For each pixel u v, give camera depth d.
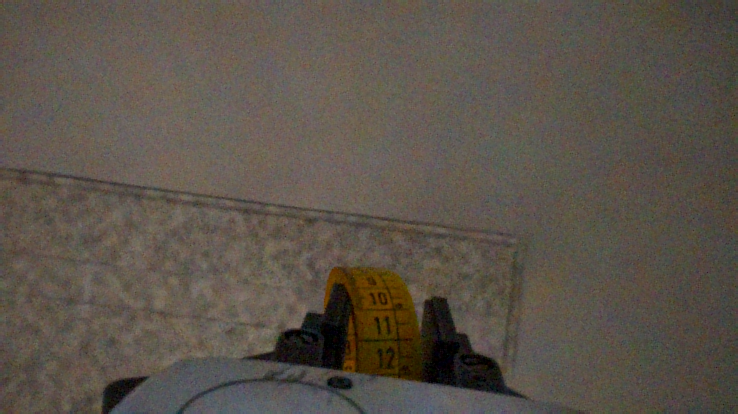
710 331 0.394
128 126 0.400
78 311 0.379
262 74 0.407
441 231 0.393
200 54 0.408
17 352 0.375
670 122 0.412
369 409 0.095
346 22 0.414
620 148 0.408
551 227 0.400
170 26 0.410
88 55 0.406
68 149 0.397
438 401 0.103
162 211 0.389
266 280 0.385
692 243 0.401
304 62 0.409
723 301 0.397
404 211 0.398
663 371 0.390
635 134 0.410
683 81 0.416
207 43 0.409
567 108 0.411
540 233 0.399
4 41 0.405
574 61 0.415
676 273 0.398
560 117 0.410
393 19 0.415
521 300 0.393
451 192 0.401
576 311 0.393
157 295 0.382
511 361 0.383
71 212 0.387
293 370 0.111
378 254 0.390
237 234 0.389
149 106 0.402
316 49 0.411
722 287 0.398
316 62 0.410
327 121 0.405
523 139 0.407
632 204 0.403
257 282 0.385
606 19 0.420
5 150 0.396
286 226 0.390
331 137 0.403
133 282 0.383
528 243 0.398
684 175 0.407
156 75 0.405
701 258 0.400
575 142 0.408
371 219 0.393
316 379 0.107
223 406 0.091
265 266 0.387
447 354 0.149
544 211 0.401
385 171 0.401
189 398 0.094
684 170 0.407
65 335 0.377
